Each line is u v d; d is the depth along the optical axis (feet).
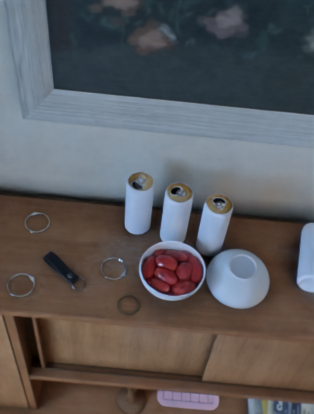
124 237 3.914
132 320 3.499
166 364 4.309
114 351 4.188
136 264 3.775
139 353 4.187
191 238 3.955
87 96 3.359
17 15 2.873
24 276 3.645
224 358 4.069
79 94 3.355
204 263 3.824
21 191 4.188
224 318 3.559
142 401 5.004
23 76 3.179
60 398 4.997
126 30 2.994
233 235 4.002
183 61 3.130
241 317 3.573
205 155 3.775
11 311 3.480
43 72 3.219
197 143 3.694
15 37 2.965
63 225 3.941
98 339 4.049
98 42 3.066
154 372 4.416
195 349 4.076
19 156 3.896
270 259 3.889
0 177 4.080
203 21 2.920
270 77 3.178
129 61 3.154
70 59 3.169
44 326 3.944
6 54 3.242
